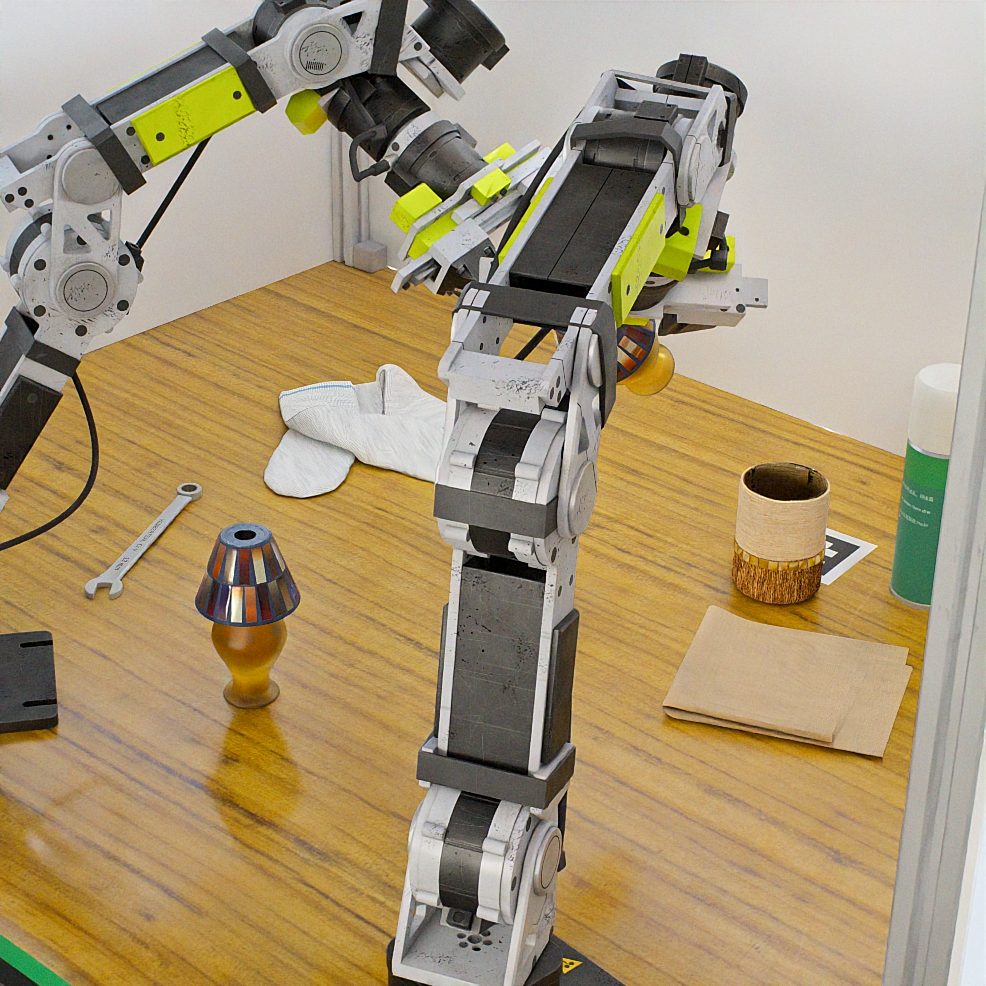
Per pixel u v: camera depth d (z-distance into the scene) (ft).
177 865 5.050
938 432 5.862
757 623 6.015
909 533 6.041
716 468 6.834
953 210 6.490
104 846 5.107
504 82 7.508
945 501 2.717
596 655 5.871
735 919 4.917
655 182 4.273
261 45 5.148
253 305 7.879
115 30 7.130
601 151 4.381
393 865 5.064
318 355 7.515
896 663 5.851
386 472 6.770
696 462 6.868
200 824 5.187
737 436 7.032
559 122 7.404
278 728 5.543
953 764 2.857
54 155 5.243
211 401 7.185
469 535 4.038
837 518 6.565
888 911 4.952
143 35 7.224
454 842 4.227
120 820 5.195
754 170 6.927
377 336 7.662
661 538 6.438
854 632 5.998
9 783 5.316
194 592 6.119
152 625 5.963
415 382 7.241
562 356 3.888
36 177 5.052
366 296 7.970
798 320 7.014
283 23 5.150
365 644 5.898
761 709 5.627
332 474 6.696
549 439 3.983
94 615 6.003
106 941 4.811
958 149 6.407
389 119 5.348
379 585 6.171
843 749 5.485
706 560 6.329
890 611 6.099
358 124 5.375
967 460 2.674
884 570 6.298
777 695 5.692
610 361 4.022
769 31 6.709
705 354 7.324
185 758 5.421
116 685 5.701
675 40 6.960
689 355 7.372
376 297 7.963
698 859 5.105
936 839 2.946
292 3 5.143
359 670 5.785
